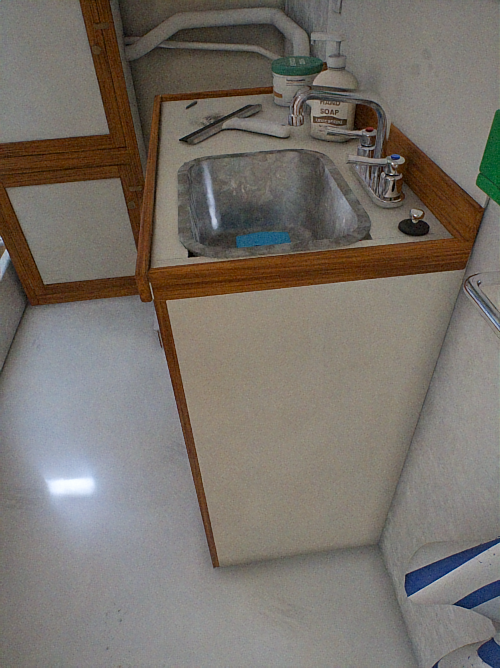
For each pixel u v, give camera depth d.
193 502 1.291
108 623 1.074
